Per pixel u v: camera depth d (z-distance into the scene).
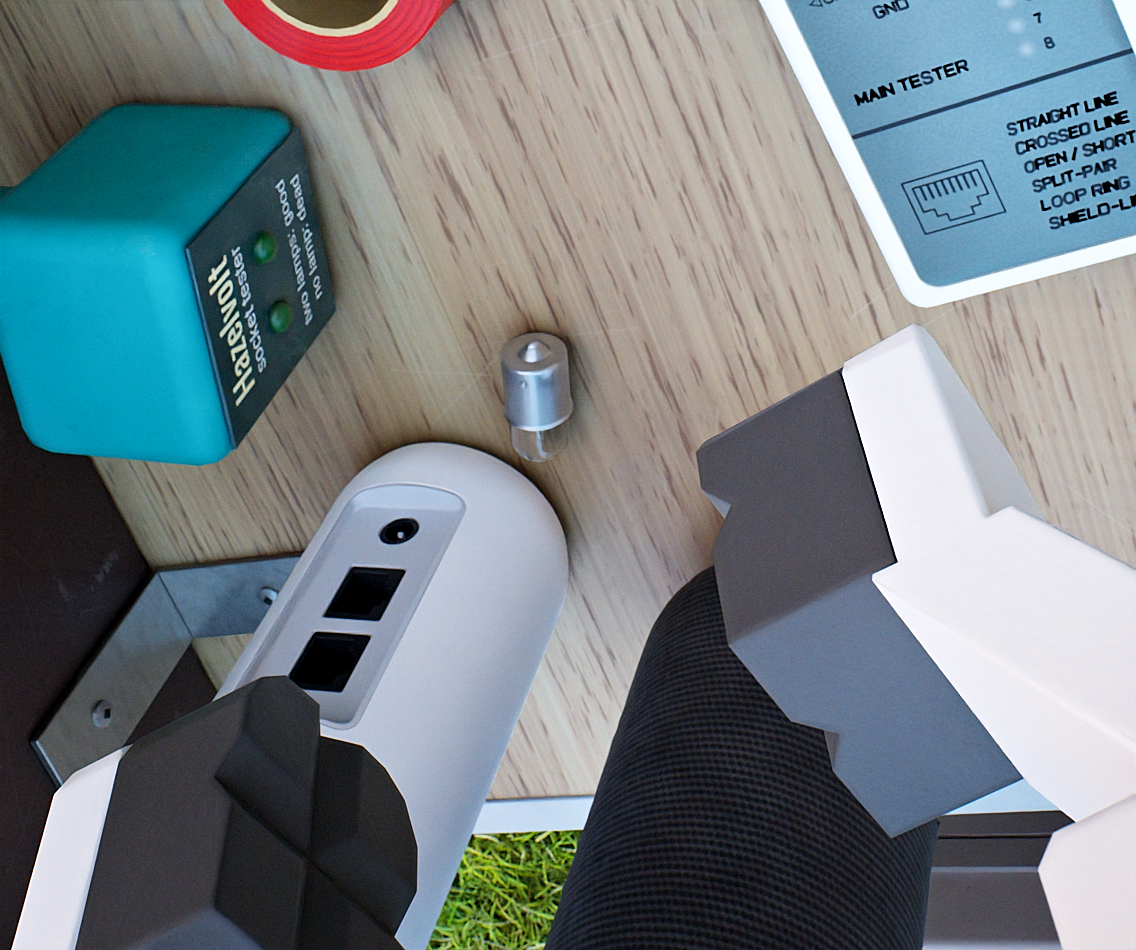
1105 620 0.070
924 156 0.317
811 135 0.354
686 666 0.357
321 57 0.351
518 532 0.391
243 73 0.382
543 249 0.383
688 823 0.317
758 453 0.091
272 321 0.366
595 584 0.422
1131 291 0.351
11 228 0.340
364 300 0.402
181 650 0.459
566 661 0.436
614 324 0.387
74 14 0.387
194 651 0.469
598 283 0.383
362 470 0.411
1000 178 0.315
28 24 0.391
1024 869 0.594
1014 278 0.323
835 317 0.371
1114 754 0.067
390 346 0.406
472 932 1.652
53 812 0.099
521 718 0.449
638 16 0.352
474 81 0.368
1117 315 0.354
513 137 0.372
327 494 0.432
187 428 0.347
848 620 0.081
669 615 0.381
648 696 0.358
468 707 0.352
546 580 0.393
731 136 0.358
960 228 0.322
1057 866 0.062
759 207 0.364
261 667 0.353
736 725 0.337
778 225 0.365
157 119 0.377
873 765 0.086
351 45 0.348
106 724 0.426
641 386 0.392
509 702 0.367
